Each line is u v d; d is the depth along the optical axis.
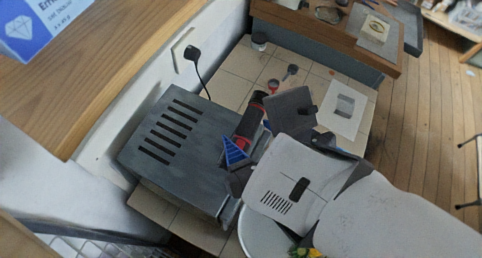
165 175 0.426
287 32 0.879
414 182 1.579
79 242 0.508
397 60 0.803
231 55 0.891
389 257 0.127
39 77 0.165
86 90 0.163
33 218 0.348
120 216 0.682
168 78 0.555
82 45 0.183
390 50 0.817
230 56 0.888
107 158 0.454
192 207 0.438
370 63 0.813
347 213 0.167
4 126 0.254
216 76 0.841
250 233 0.607
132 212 0.755
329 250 0.176
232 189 0.265
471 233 0.117
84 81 0.166
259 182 0.184
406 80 2.035
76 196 0.449
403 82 2.017
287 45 0.931
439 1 2.203
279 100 0.225
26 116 0.148
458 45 2.448
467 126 1.872
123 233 0.743
